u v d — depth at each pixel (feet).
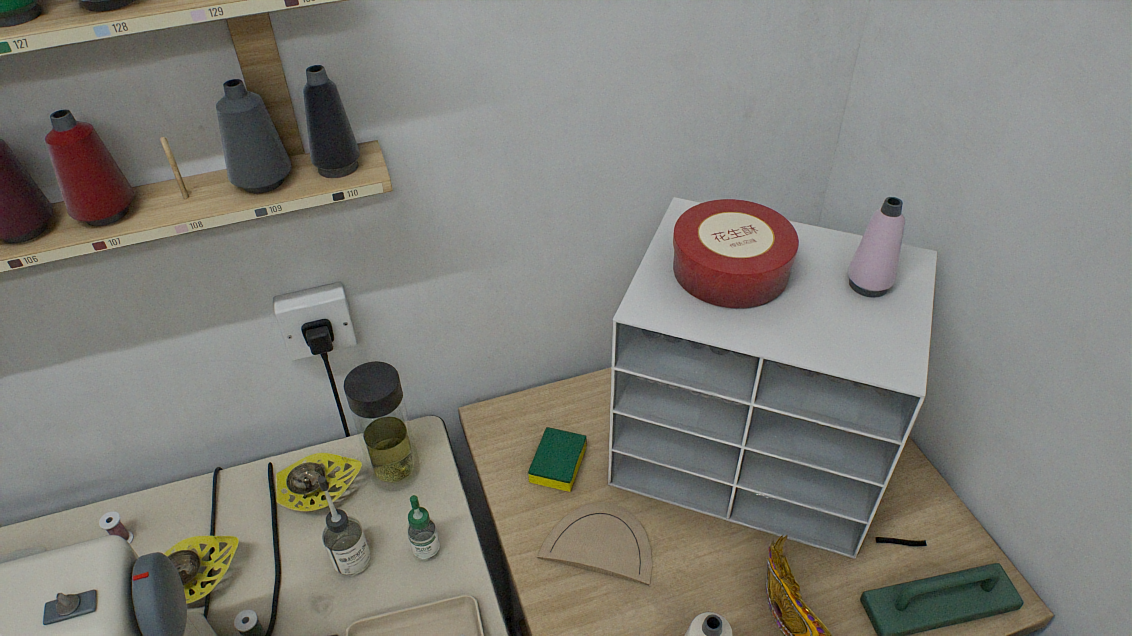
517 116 3.154
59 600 2.054
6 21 2.150
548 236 3.593
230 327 3.345
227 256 3.127
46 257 2.546
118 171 2.581
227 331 3.353
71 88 2.546
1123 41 2.312
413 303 3.586
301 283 3.322
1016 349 3.013
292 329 3.318
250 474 3.597
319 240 3.219
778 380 2.772
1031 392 2.989
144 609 2.160
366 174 2.806
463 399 4.093
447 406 4.088
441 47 2.872
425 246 3.409
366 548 3.204
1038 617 3.048
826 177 3.925
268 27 2.594
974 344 3.226
